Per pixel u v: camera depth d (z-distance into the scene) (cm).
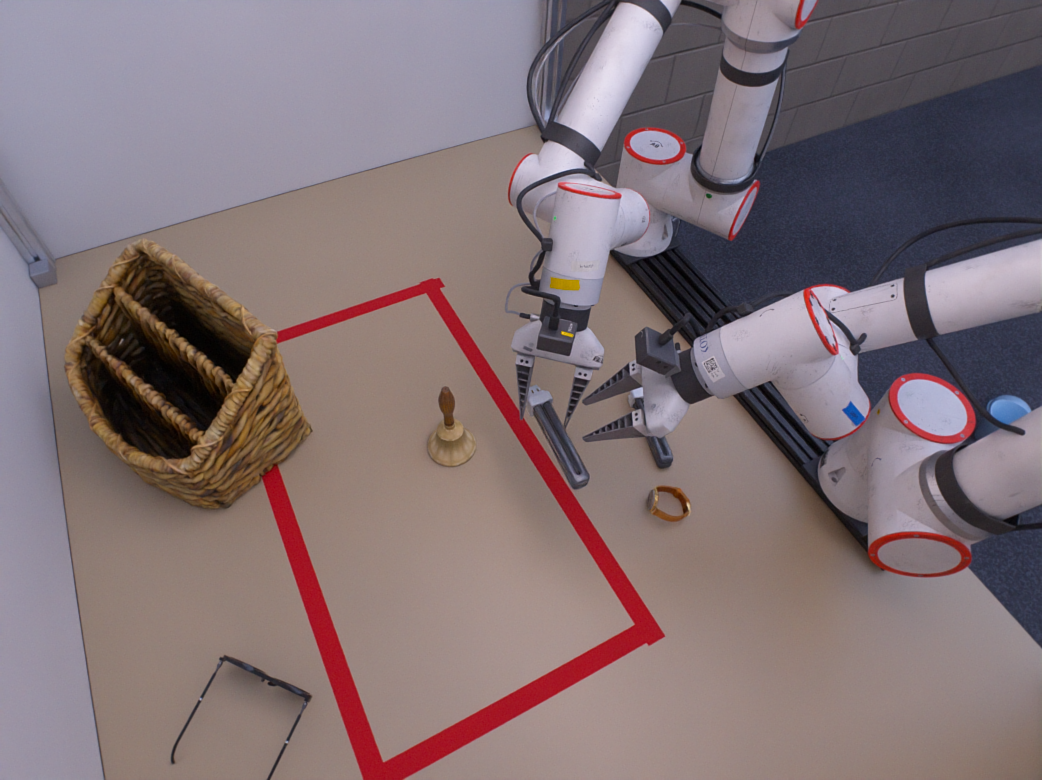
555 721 87.3
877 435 91.4
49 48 108.9
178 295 109.6
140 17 112.1
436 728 86.3
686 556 101.7
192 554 99.3
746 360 72.7
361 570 98.8
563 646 93.1
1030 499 70.2
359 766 83.3
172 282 105.3
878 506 85.0
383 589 97.2
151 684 88.1
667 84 250.9
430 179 155.3
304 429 108.7
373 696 88.4
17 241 125.9
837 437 78.3
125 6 109.9
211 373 95.6
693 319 78.0
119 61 115.5
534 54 154.8
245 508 104.1
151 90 121.6
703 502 107.3
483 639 93.4
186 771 82.2
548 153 90.7
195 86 124.9
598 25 90.5
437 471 109.2
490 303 132.1
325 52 131.9
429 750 84.7
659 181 122.4
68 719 78.8
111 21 110.5
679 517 103.4
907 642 94.6
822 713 88.6
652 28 89.2
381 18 132.1
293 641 92.3
